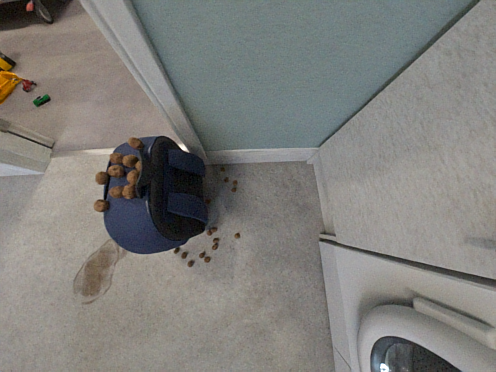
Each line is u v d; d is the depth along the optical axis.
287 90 0.325
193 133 0.450
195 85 0.299
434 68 0.210
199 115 0.392
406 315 0.237
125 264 0.583
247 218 0.655
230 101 0.351
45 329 0.501
